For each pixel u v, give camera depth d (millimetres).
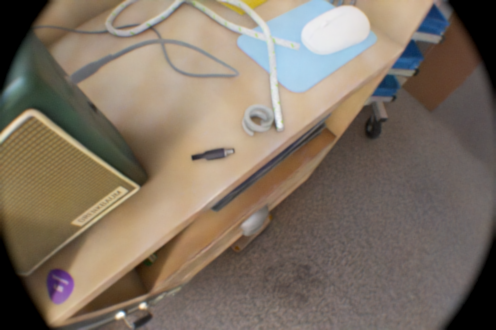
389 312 937
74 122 112
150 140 235
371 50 293
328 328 919
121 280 363
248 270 1017
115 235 197
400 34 292
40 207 131
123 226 201
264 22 289
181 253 451
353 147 1265
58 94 100
